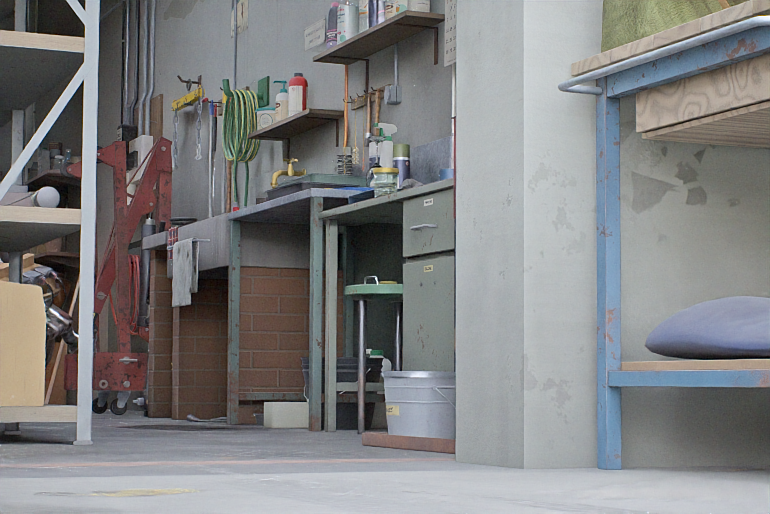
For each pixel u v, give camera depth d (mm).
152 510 2059
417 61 6247
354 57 6654
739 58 2798
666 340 3060
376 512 2047
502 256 3249
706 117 2945
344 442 4555
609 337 3147
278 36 7720
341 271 6774
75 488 2484
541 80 3210
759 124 2960
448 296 4689
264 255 6641
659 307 3285
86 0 4335
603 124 3181
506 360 3218
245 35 8175
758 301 3029
